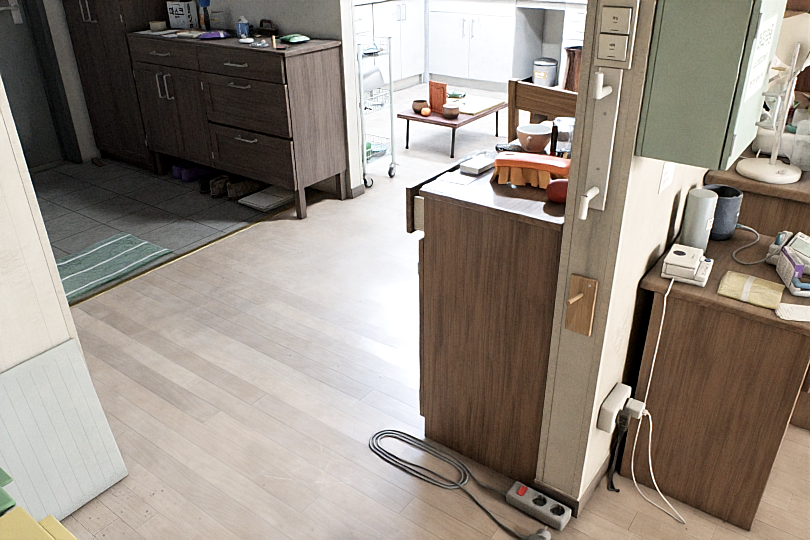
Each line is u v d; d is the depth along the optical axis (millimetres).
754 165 1825
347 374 2262
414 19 5903
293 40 3199
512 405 1711
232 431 2014
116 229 3381
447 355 1783
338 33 3287
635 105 1195
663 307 1547
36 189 3931
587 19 1186
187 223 3433
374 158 3904
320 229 3337
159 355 2377
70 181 4044
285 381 2232
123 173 4156
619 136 1239
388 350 2385
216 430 2019
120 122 4106
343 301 2699
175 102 3663
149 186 3936
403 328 2513
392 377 2243
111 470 1810
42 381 1631
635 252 1458
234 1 3638
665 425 1673
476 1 5680
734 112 1107
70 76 4137
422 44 6103
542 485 1726
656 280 1547
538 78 5708
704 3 1067
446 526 1684
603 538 1641
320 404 2122
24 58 4027
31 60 4064
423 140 4667
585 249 1379
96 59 3990
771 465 1538
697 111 1141
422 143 4604
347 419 2056
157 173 4132
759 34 1065
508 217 1476
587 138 1279
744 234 1765
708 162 1164
